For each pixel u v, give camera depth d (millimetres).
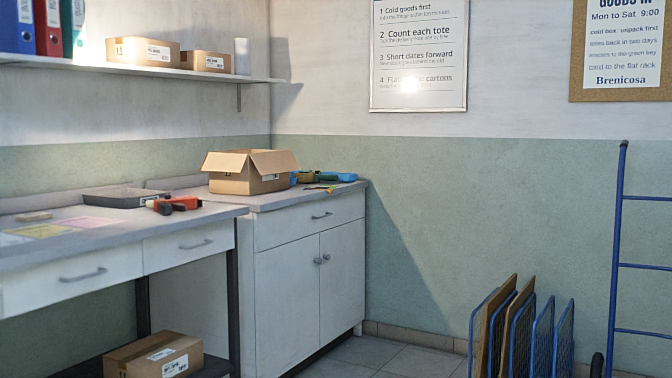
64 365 2338
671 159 2427
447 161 2928
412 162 3026
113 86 2462
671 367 2514
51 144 2228
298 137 3374
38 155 2184
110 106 2455
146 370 2045
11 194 2103
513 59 2709
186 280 2554
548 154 2675
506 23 2707
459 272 2961
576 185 2628
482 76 2791
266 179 2637
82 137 2346
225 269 2428
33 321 2208
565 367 2536
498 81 2755
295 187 2857
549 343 2735
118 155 2506
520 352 2642
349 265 3044
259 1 3295
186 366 2220
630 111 2485
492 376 2428
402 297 3144
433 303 3054
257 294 2356
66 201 2266
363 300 3218
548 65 2633
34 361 2222
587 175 2600
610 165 2548
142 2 2569
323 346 2855
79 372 2264
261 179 2605
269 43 3401
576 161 2617
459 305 2981
